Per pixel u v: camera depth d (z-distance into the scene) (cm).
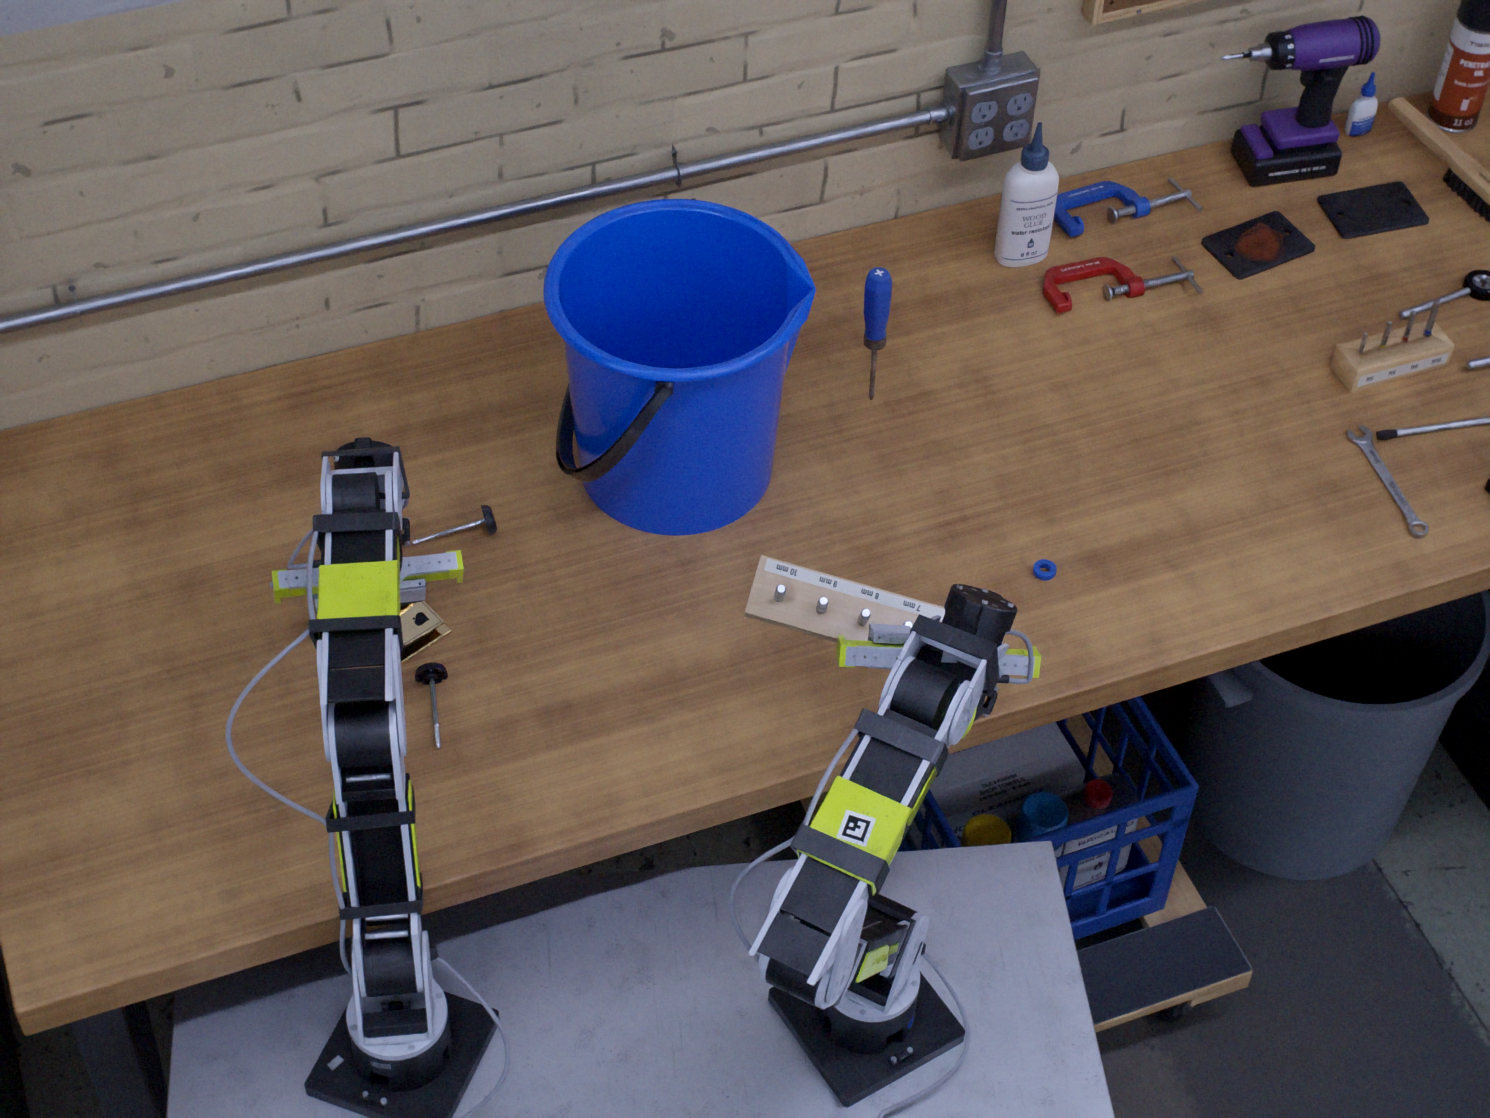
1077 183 293.4
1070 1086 224.6
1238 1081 310.9
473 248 266.8
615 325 255.7
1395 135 301.7
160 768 229.6
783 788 231.8
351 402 264.0
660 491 246.2
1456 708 342.6
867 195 284.1
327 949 232.5
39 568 246.3
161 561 247.5
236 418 261.9
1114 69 284.4
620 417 239.0
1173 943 308.4
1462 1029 317.1
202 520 251.5
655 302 256.0
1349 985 321.2
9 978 213.5
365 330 269.6
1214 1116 307.3
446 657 239.9
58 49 228.7
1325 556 252.6
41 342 253.5
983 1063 226.0
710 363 261.8
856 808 193.4
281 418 262.1
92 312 249.8
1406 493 259.2
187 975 216.9
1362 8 292.9
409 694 236.5
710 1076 224.3
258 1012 227.5
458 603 244.7
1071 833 289.8
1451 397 269.6
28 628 240.9
